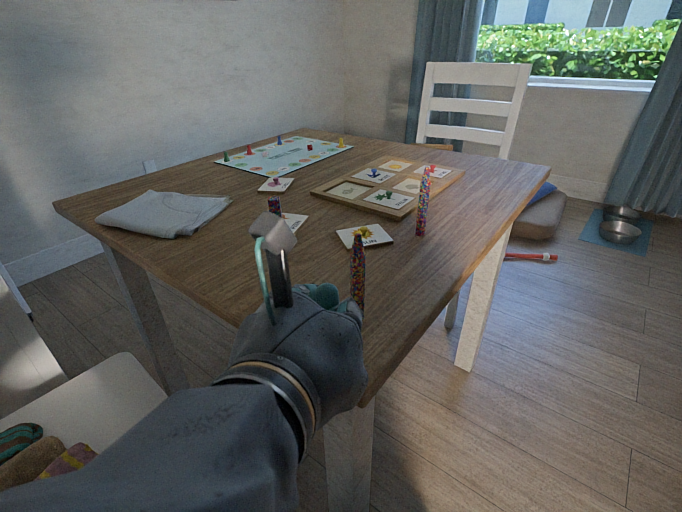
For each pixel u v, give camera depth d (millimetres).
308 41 2893
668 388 1247
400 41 2902
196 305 1704
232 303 517
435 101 1566
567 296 1680
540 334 1481
